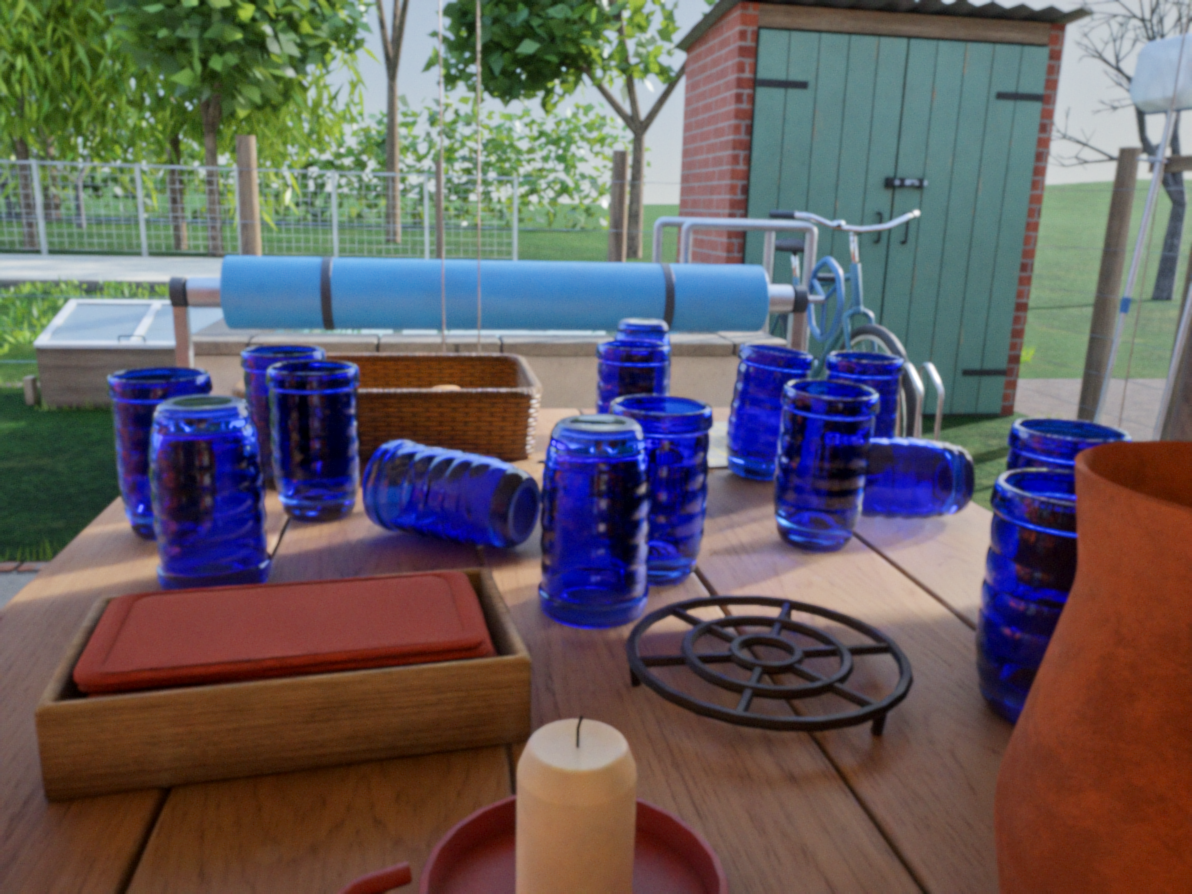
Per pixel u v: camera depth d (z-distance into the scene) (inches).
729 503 37.77
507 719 20.24
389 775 19.23
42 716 17.58
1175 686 11.24
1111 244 181.83
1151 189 160.61
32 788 18.45
